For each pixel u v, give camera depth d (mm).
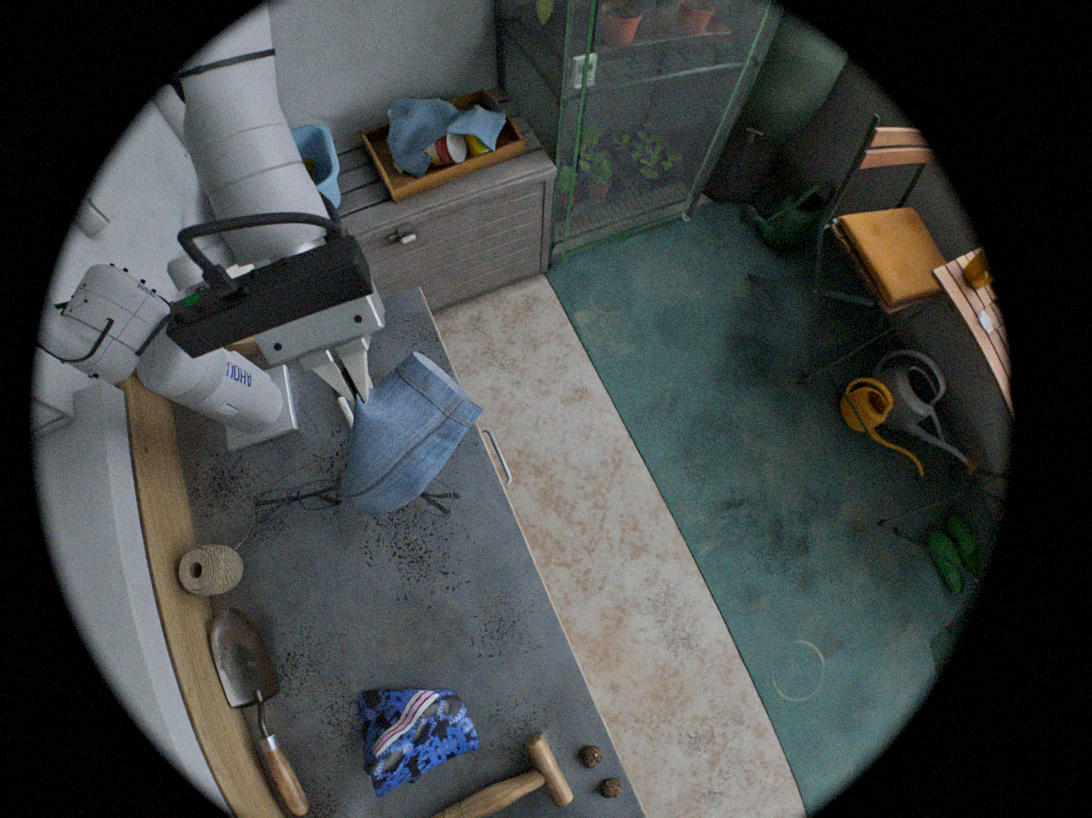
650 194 1855
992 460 1360
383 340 698
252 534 608
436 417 396
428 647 563
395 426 382
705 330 1648
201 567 550
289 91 1124
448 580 589
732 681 1290
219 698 505
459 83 1331
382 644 564
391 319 709
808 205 1700
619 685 1296
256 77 229
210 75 207
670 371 1599
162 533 540
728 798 1178
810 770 1184
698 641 1329
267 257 272
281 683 547
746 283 1712
